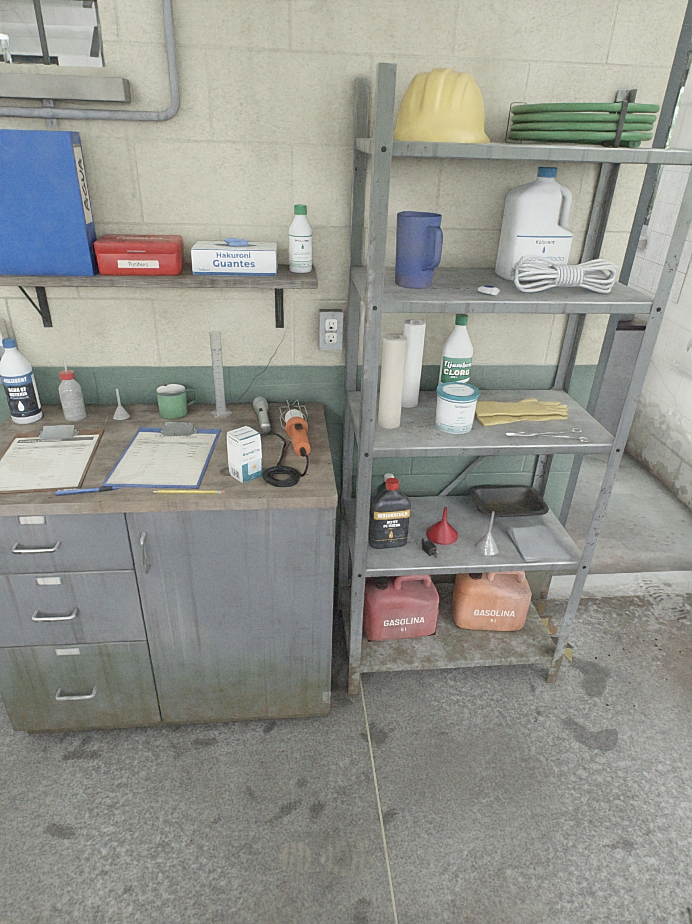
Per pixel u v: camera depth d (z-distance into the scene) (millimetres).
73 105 1462
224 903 1442
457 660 1973
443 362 1758
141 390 1834
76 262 1474
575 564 1806
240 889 1470
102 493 1395
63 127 1483
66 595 1506
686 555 2710
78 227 1435
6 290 1657
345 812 1643
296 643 1661
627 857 1562
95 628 1567
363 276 1581
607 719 1932
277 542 1486
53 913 1414
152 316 1728
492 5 1442
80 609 1532
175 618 1576
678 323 3109
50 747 1788
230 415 1792
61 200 1404
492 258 1737
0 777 1702
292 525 1465
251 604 1577
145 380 1820
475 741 1848
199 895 1456
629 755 1821
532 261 1445
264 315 1757
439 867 1527
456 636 2067
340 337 1766
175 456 1551
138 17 1391
